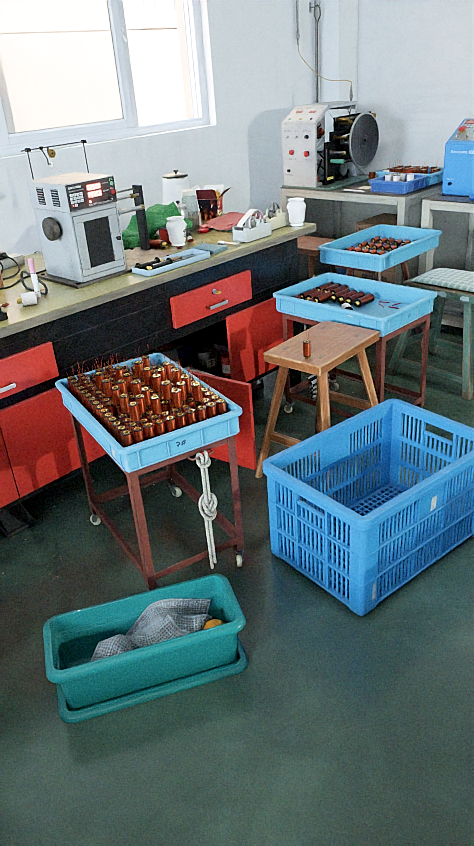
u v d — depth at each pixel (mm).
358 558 1775
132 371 2105
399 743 1524
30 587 2092
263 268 2800
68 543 2277
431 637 1793
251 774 1485
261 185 4415
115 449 1709
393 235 3511
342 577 1877
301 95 4447
